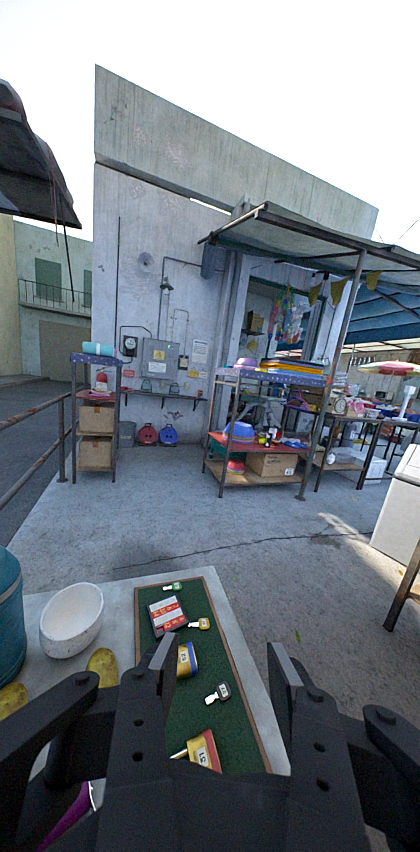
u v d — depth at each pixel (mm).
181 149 2716
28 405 5003
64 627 487
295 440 2497
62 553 1337
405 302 4382
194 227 2969
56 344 10584
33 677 416
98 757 67
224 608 585
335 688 885
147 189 2720
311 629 1091
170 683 97
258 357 6018
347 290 3887
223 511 1963
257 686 443
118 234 2736
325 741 53
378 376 8872
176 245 2962
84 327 10742
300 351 11601
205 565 1381
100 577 1218
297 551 1597
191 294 3172
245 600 1193
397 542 1606
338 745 52
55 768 64
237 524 1811
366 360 9381
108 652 431
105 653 427
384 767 60
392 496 1618
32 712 63
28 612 519
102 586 602
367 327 5883
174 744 353
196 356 3415
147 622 518
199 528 1707
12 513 1617
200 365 3475
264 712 409
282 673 87
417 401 7640
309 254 2408
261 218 1537
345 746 52
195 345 3368
